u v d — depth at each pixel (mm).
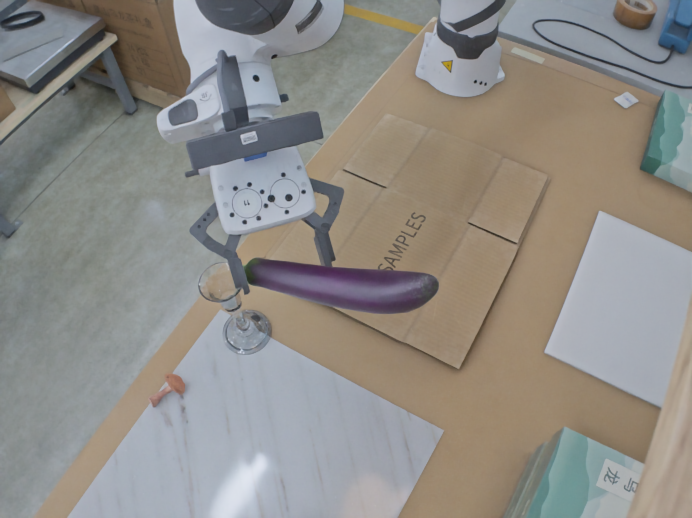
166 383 742
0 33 1825
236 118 510
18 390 1569
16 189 2029
